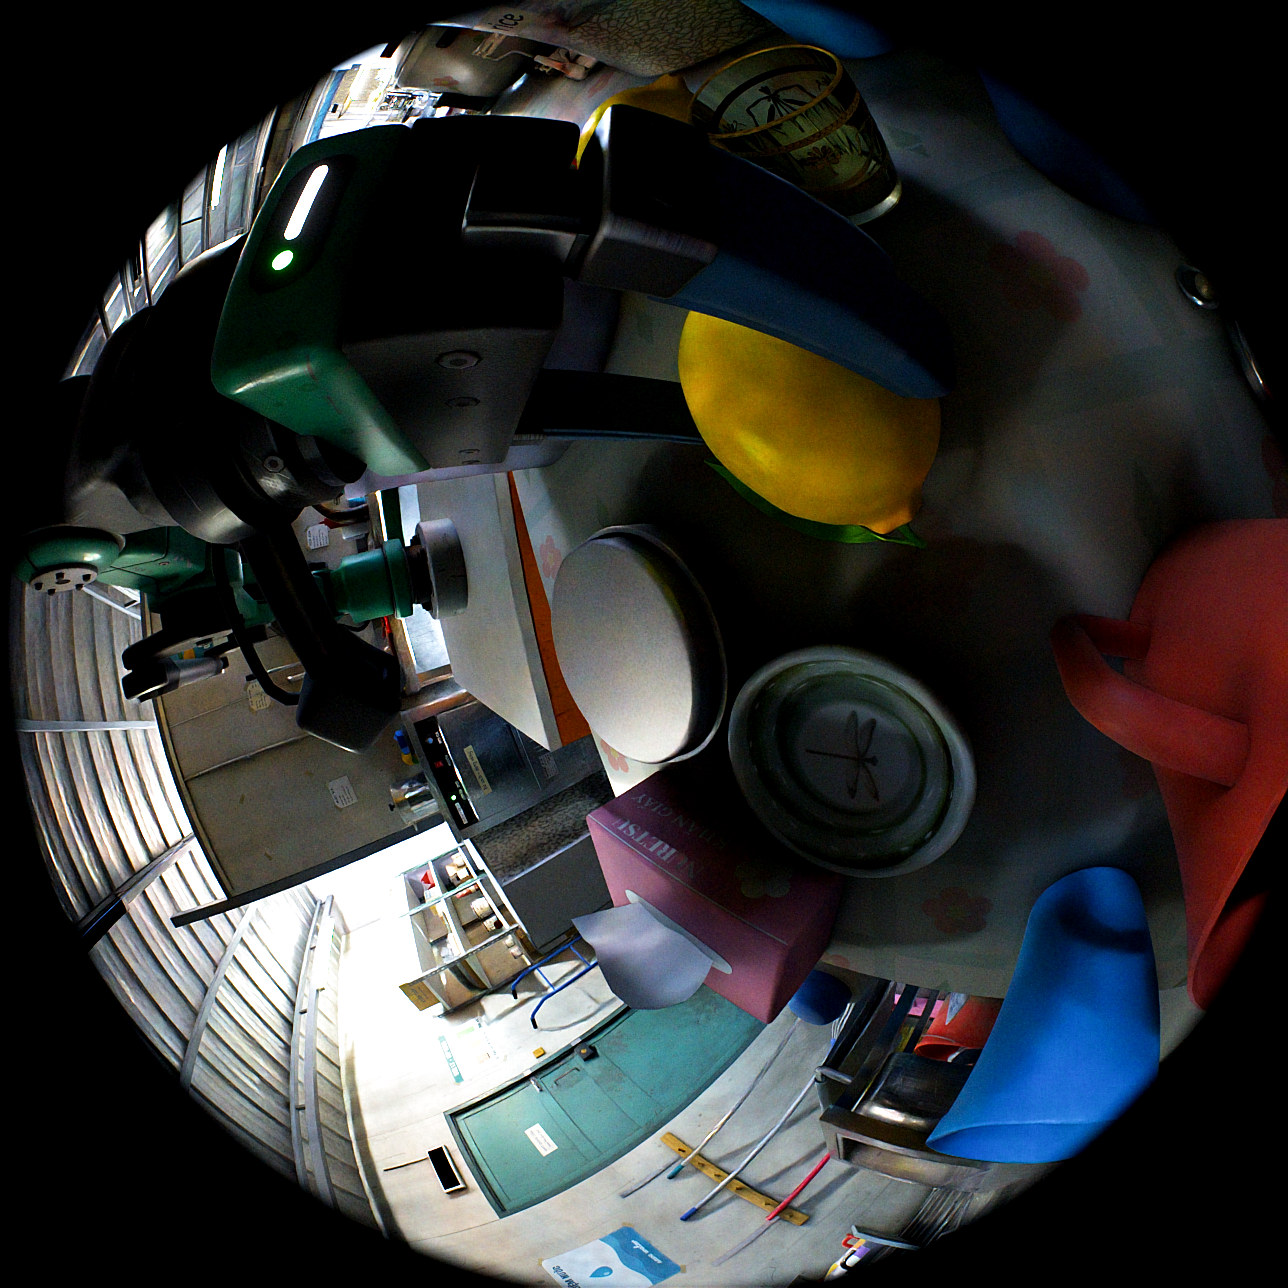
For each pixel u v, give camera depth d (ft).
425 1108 2.488
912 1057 0.867
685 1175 1.658
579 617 0.633
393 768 4.968
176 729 2.454
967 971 0.335
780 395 0.204
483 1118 2.647
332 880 8.577
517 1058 4.218
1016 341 0.181
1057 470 0.201
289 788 3.732
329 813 4.092
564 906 4.412
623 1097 3.368
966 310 0.201
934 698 0.288
